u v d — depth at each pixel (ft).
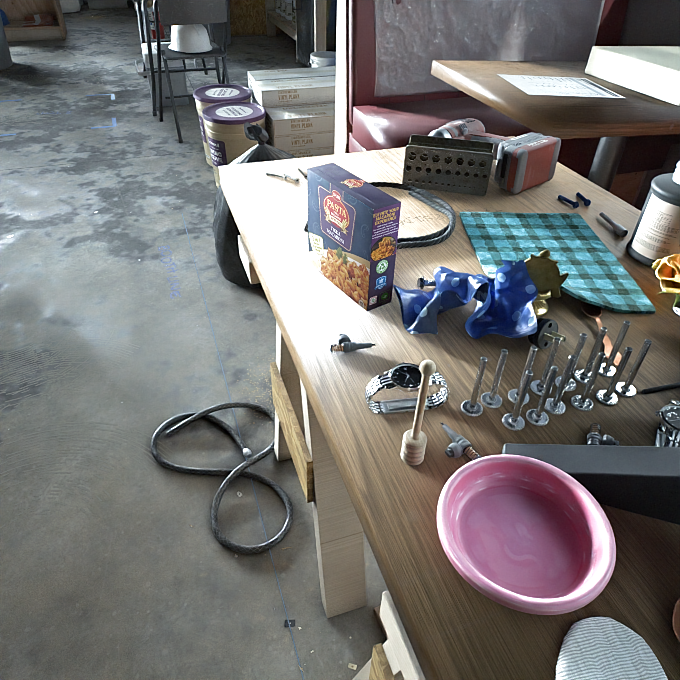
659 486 1.363
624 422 1.700
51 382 5.539
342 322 2.069
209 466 4.769
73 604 3.825
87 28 19.736
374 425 1.669
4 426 5.075
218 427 5.120
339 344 1.918
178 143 10.888
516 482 1.464
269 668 3.534
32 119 11.836
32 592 3.884
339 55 6.961
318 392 1.775
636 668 1.143
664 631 1.213
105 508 4.424
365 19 6.446
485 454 1.591
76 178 9.467
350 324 2.061
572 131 4.145
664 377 1.866
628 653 1.166
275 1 18.351
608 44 7.598
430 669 1.194
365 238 1.958
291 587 3.951
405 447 1.524
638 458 1.406
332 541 3.513
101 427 5.090
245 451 4.813
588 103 4.567
